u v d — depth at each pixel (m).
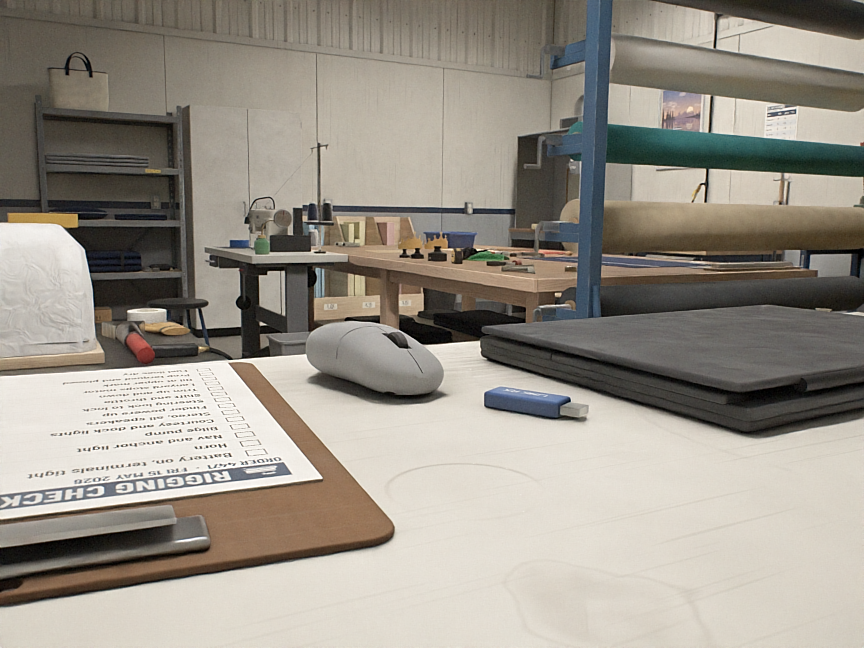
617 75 2.529
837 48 5.257
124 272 5.926
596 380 0.469
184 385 0.458
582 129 2.518
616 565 0.237
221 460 0.320
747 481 0.314
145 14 6.145
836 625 0.203
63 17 5.857
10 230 1.912
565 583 0.225
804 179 5.532
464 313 5.253
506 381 0.501
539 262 3.775
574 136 2.422
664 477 0.318
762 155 2.880
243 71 6.553
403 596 0.216
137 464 0.313
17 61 5.761
